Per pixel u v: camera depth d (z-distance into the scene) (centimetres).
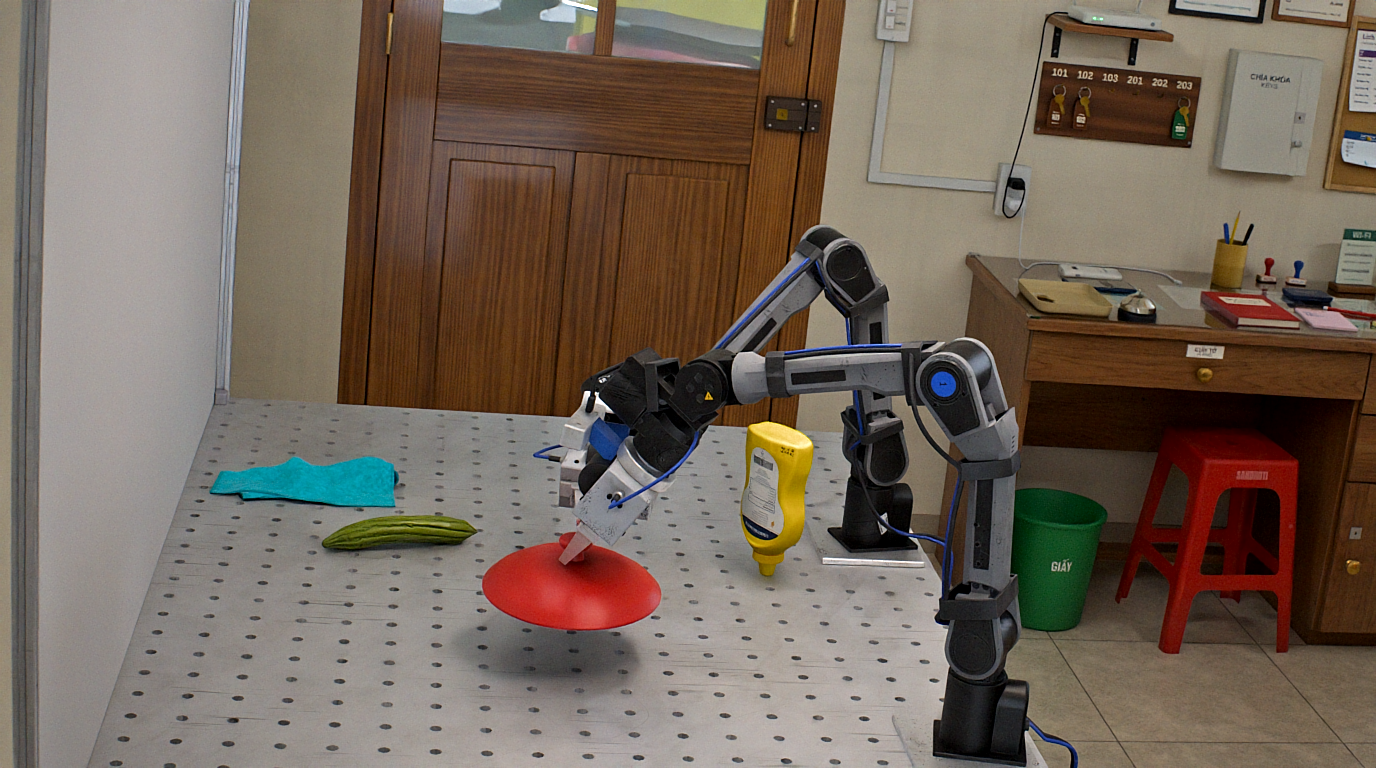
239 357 453.7
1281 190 494.3
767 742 213.7
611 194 462.8
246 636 221.6
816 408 484.4
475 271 460.1
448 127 450.4
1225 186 491.1
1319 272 501.9
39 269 140.7
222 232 290.4
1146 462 505.4
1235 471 452.6
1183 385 441.5
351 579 240.4
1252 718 427.1
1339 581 462.0
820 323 479.3
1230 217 493.4
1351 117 492.2
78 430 174.2
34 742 148.7
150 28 201.2
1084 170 482.9
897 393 210.4
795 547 269.6
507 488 277.2
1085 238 487.2
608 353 472.0
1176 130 481.6
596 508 219.2
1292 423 485.4
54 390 161.0
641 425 220.1
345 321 456.5
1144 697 431.3
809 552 268.5
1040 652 448.2
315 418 294.5
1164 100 480.9
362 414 299.0
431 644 226.1
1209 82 483.6
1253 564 494.9
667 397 218.7
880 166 472.6
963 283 483.9
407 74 445.6
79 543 178.1
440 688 215.8
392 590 240.0
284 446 281.4
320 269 452.5
